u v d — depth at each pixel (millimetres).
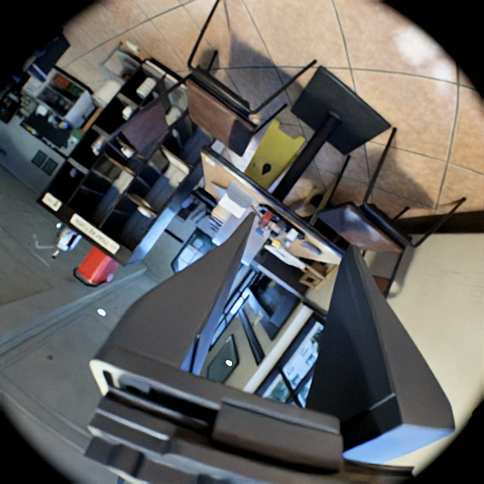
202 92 1045
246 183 910
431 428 54
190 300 70
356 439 69
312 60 1082
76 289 4004
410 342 75
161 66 1961
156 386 52
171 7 1254
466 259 1109
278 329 2403
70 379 2596
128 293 5907
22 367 2257
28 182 7695
